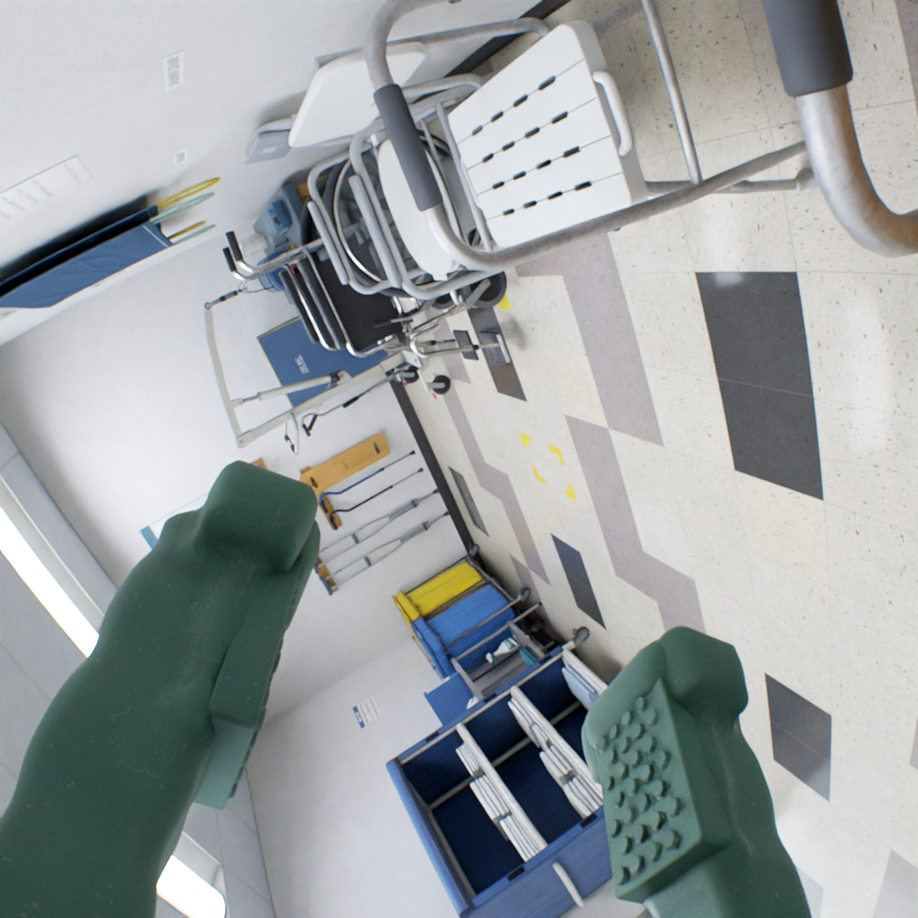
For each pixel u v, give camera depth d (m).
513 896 2.478
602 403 2.169
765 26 0.928
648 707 0.096
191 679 0.061
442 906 3.032
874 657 1.502
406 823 3.612
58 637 2.879
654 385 1.833
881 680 1.513
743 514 1.752
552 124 0.953
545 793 3.361
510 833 2.752
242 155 1.658
